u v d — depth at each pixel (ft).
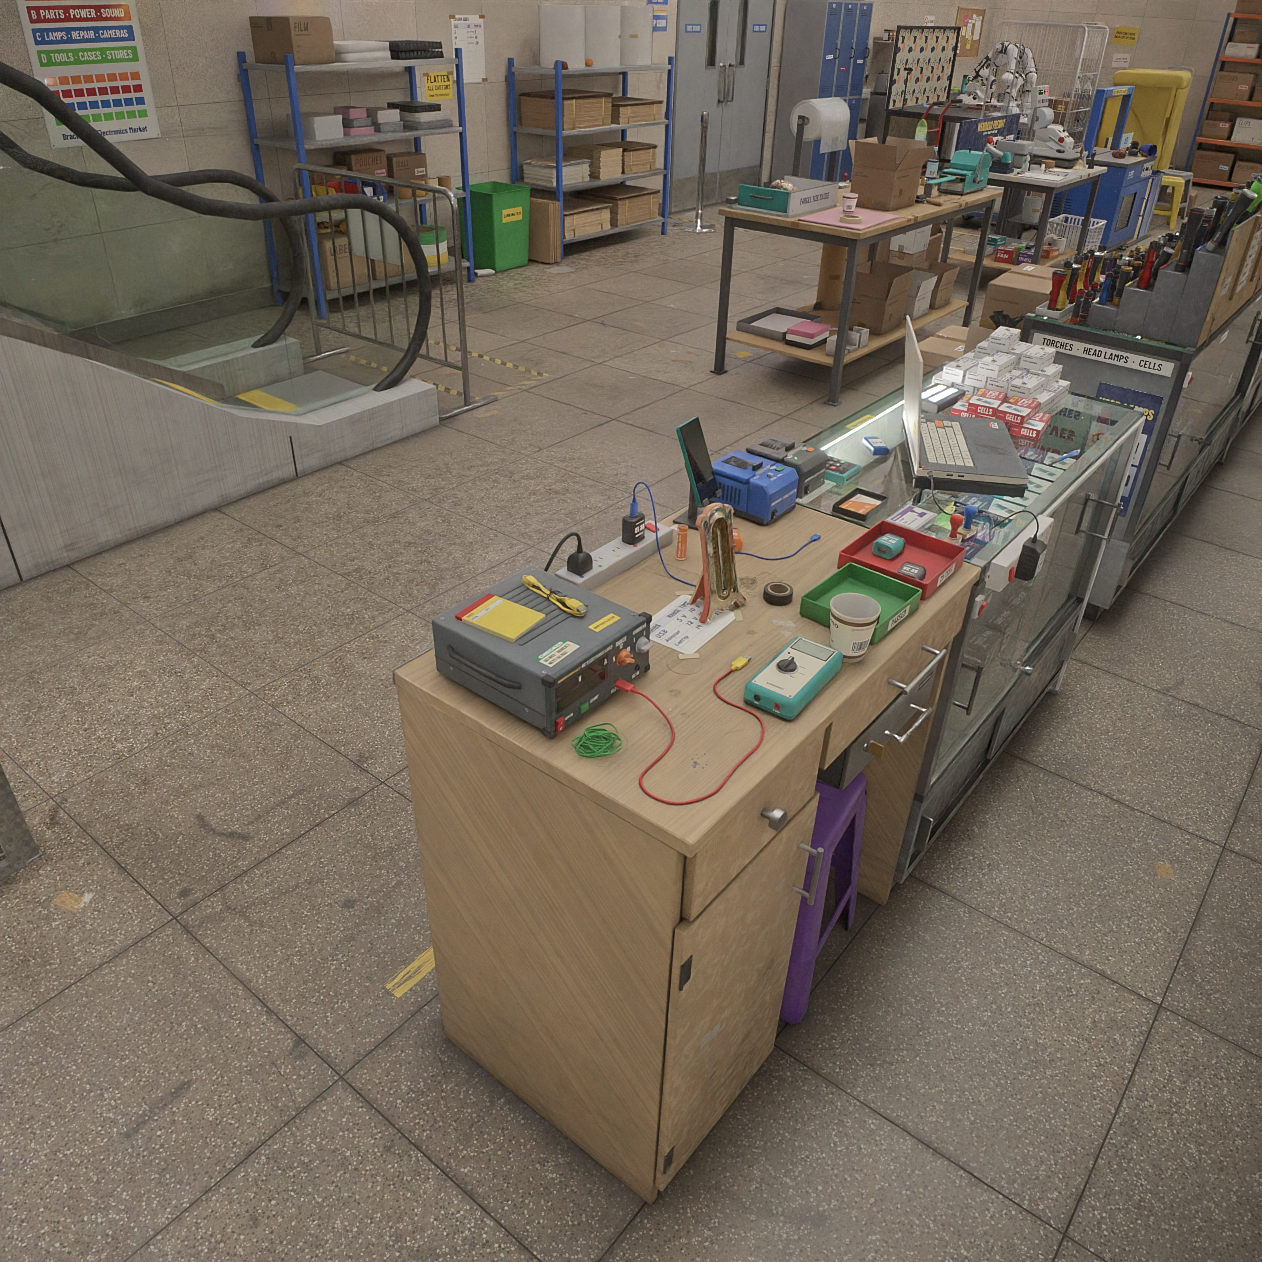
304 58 17.780
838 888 7.268
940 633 5.665
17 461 10.578
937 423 7.330
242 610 10.697
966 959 7.039
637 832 4.076
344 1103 6.012
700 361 18.191
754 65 30.715
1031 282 11.900
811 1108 6.063
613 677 4.593
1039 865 7.822
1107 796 8.519
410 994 6.690
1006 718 8.336
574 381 17.103
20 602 10.728
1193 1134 5.937
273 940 7.032
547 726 4.347
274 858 7.694
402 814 8.143
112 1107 5.927
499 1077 6.140
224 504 12.825
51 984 6.650
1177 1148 5.862
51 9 15.630
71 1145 5.715
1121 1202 5.587
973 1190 5.644
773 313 18.332
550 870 4.653
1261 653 10.470
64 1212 5.390
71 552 11.433
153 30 16.986
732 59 29.766
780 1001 5.860
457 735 4.670
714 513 5.046
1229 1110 6.071
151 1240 5.288
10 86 9.619
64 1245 5.242
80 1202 5.441
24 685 9.471
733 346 19.013
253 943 7.004
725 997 4.979
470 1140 5.840
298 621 10.540
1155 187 28.726
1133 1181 5.691
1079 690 9.827
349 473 13.721
